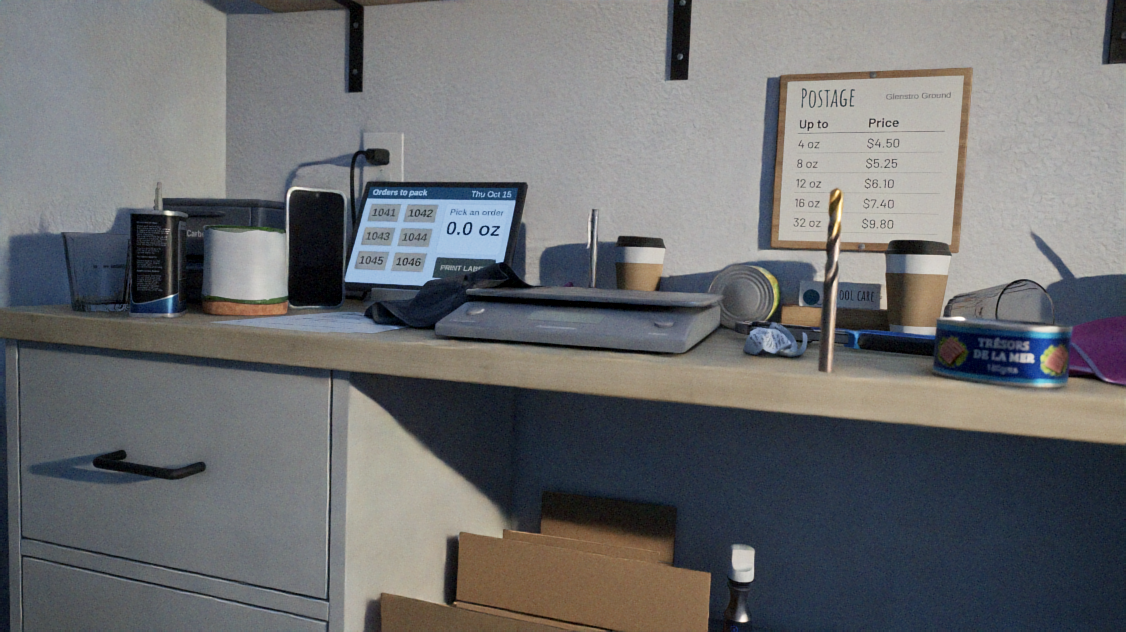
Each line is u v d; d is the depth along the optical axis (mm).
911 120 893
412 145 1117
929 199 892
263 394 691
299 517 687
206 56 1173
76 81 968
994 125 879
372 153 1093
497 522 1025
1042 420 478
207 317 767
